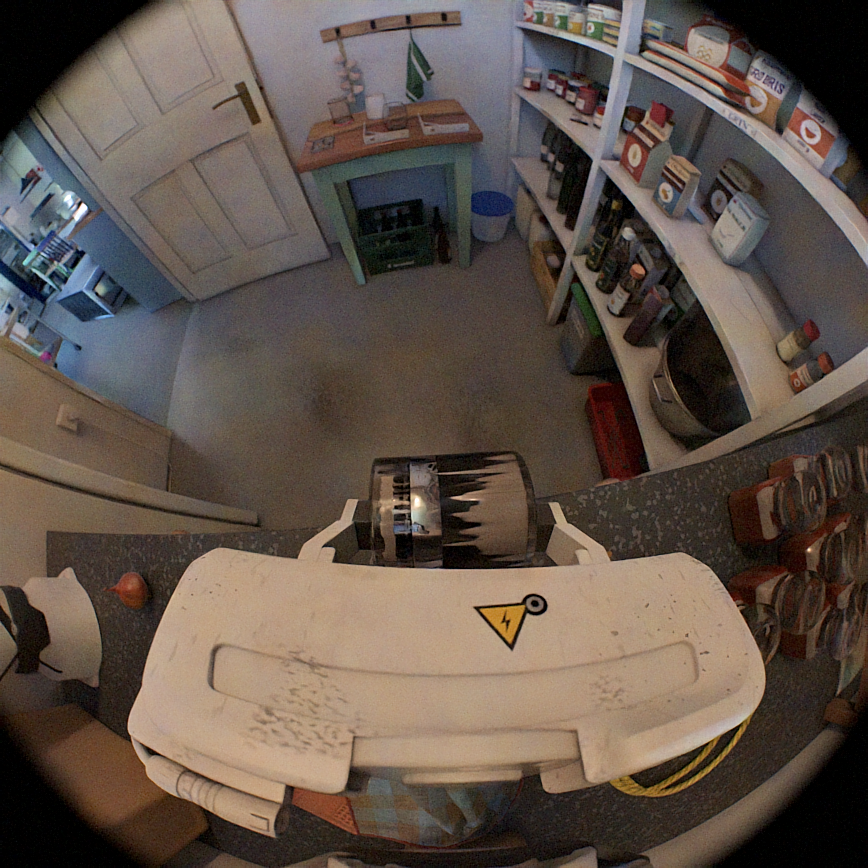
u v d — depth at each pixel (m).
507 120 1.028
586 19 0.319
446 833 0.163
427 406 1.287
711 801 0.124
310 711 0.062
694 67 0.186
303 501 1.218
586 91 0.616
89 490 0.466
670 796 0.148
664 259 0.703
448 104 0.882
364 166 0.915
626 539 0.254
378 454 1.247
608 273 0.814
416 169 1.278
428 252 1.436
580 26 0.349
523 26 0.515
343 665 0.073
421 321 1.413
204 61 0.458
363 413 1.304
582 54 0.628
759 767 0.122
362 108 0.931
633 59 0.283
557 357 1.301
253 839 0.162
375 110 0.830
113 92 0.364
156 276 1.465
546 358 1.304
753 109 0.185
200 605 0.083
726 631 0.065
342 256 1.607
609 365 1.213
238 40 0.432
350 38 0.603
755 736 0.147
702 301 0.450
